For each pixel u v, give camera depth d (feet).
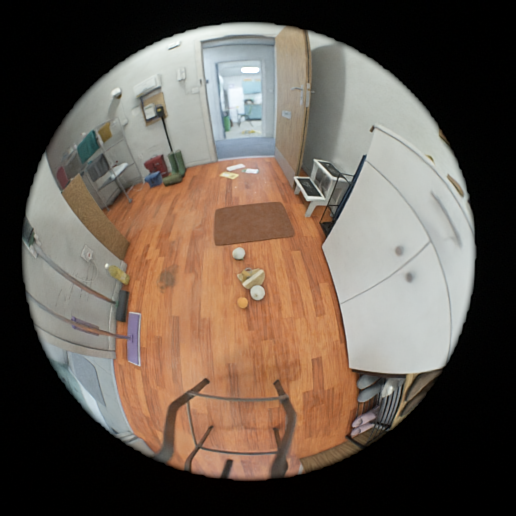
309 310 2.372
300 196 4.126
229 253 3.107
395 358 0.641
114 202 5.194
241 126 12.033
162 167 5.032
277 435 0.831
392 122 0.700
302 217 3.620
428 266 0.503
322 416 1.077
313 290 2.574
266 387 1.656
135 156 4.477
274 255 3.036
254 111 13.555
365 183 1.299
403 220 0.817
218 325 2.311
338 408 1.102
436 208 0.335
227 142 7.872
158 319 2.326
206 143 4.987
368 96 0.744
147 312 2.388
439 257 0.357
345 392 1.307
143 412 0.936
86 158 2.027
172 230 3.579
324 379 1.599
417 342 0.415
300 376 1.715
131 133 3.355
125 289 2.650
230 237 3.303
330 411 1.110
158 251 3.225
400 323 0.773
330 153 3.124
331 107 2.066
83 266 1.494
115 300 2.341
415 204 0.605
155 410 1.097
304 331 2.172
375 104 0.757
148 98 2.211
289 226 3.420
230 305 2.509
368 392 0.944
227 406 1.433
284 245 3.162
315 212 3.725
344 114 1.798
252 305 2.496
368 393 0.924
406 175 0.610
